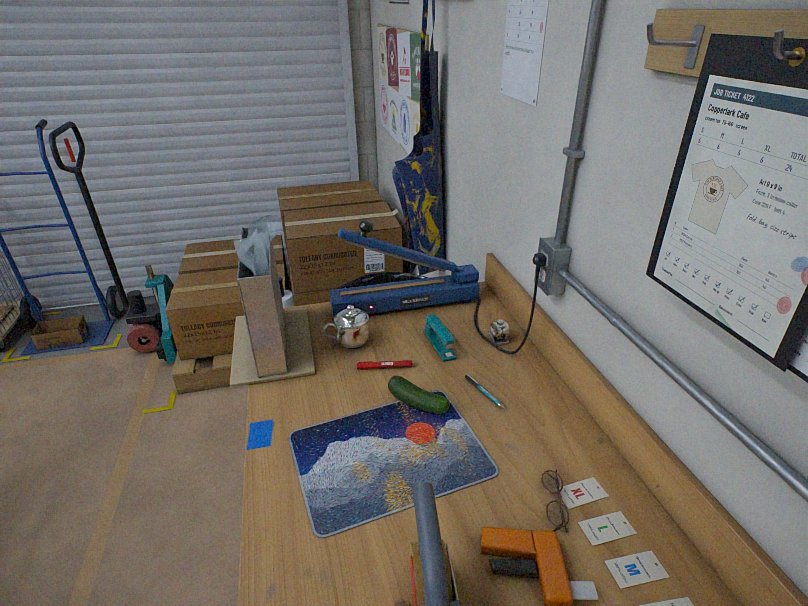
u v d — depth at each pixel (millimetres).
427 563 667
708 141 648
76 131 2430
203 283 2639
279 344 1182
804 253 547
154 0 2649
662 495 907
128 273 3290
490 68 1417
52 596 1701
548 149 1164
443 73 1814
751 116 586
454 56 1682
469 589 787
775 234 576
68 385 2620
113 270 2640
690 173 683
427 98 1871
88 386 2610
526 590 785
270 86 2961
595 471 978
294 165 3215
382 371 1246
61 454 2224
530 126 1234
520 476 969
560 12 1048
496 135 1436
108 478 2107
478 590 786
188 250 2989
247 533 874
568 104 1061
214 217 3252
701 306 695
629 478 963
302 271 2479
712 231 660
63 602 1683
